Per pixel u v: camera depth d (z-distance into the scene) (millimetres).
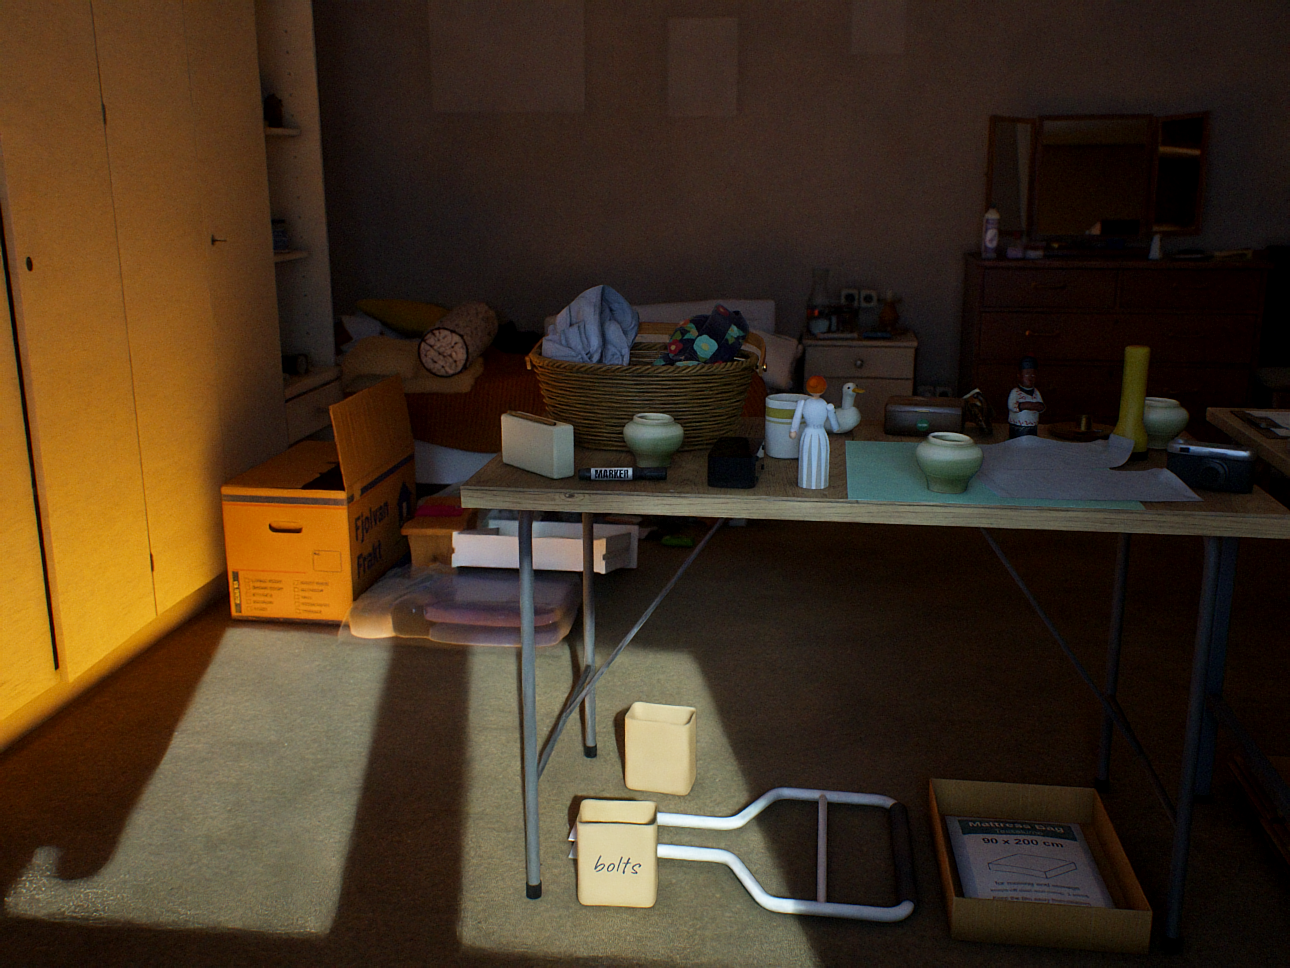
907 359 4617
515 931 2031
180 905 2107
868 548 4034
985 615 3438
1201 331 4390
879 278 4953
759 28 4791
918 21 4707
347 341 4811
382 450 3530
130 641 3126
